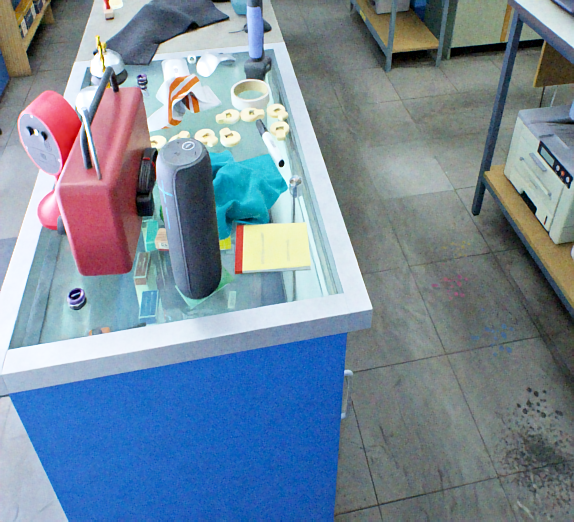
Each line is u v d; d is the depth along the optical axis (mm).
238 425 795
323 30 3860
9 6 3140
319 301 720
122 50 1264
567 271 1838
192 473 838
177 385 720
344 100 3133
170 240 668
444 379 1787
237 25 1392
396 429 1660
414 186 2542
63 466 765
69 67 3456
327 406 814
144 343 672
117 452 772
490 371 1808
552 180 1899
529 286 2082
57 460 755
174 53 1274
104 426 736
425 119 2976
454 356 1852
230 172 845
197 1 1459
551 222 1932
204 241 669
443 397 1739
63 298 2051
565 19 1746
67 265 2178
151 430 761
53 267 2159
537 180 1985
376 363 1833
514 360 1839
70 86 1158
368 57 3539
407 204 2446
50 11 3926
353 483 1542
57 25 3949
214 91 1342
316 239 865
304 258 770
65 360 654
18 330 705
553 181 1894
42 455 742
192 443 796
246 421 794
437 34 3622
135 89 843
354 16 4045
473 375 1798
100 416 723
